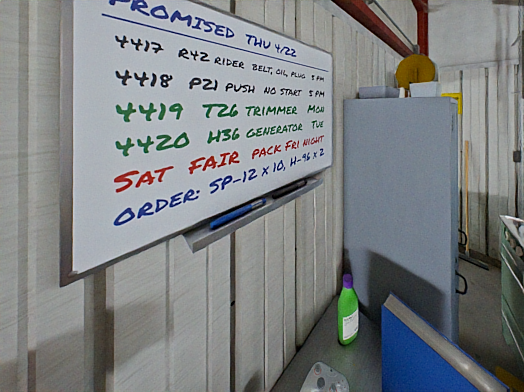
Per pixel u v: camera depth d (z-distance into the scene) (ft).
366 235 2.636
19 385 0.807
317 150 2.355
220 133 1.425
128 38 1.038
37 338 0.840
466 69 6.817
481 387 1.251
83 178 0.914
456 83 7.013
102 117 0.963
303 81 2.156
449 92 7.157
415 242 2.213
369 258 2.605
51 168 0.869
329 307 2.580
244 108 1.580
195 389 1.328
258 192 1.685
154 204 1.122
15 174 0.800
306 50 2.198
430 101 2.112
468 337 4.376
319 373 1.856
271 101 1.800
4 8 0.782
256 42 1.673
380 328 2.497
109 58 0.982
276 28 1.906
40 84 0.848
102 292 1.029
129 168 1.040
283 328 1.975
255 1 1.716
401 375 1.622
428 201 2.124
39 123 0.845
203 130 1.333
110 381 1.029
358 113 2.724
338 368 1.979
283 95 1.919
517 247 3.719
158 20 1.139
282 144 1.906
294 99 2.042
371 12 3.354
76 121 0.898
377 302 2.526
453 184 2.430
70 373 0.909
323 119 2.456
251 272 1.677
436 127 2.073
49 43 0.866
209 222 1.379
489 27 6.420
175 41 1.206
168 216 1.175
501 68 6.208
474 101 6.666
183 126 1.239
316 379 1.813
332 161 2.621
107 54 0.977
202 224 1.329
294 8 2.107
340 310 2.182
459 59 6.996
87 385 0.964
